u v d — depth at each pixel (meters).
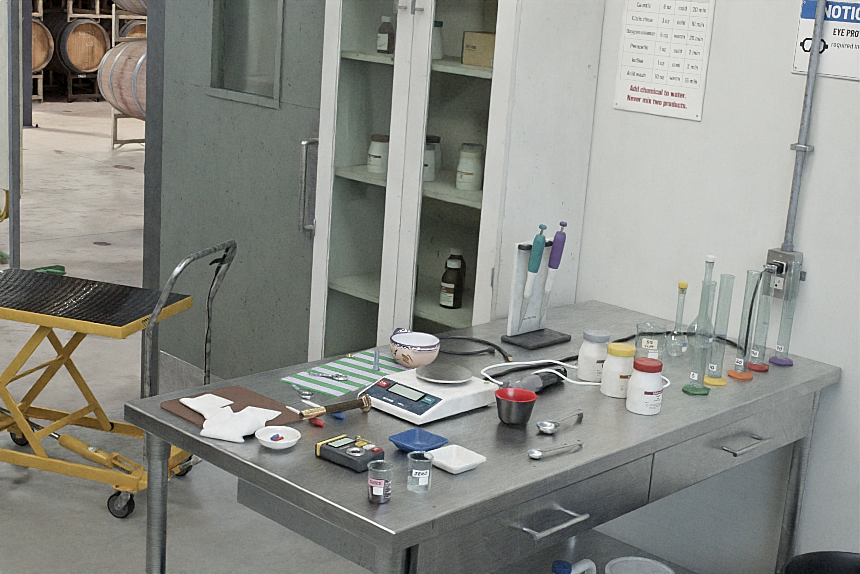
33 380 5.317
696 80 3.342
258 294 4.415
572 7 3.409
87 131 12.503
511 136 3.343
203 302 4.659
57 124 12.834
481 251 3.436
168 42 4.621
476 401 2.643
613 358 2.797
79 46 14.532
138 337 6.008
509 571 3.430
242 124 4.365
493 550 2.302
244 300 4.477
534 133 3.408
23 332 5.957
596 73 3.547
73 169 10.346
